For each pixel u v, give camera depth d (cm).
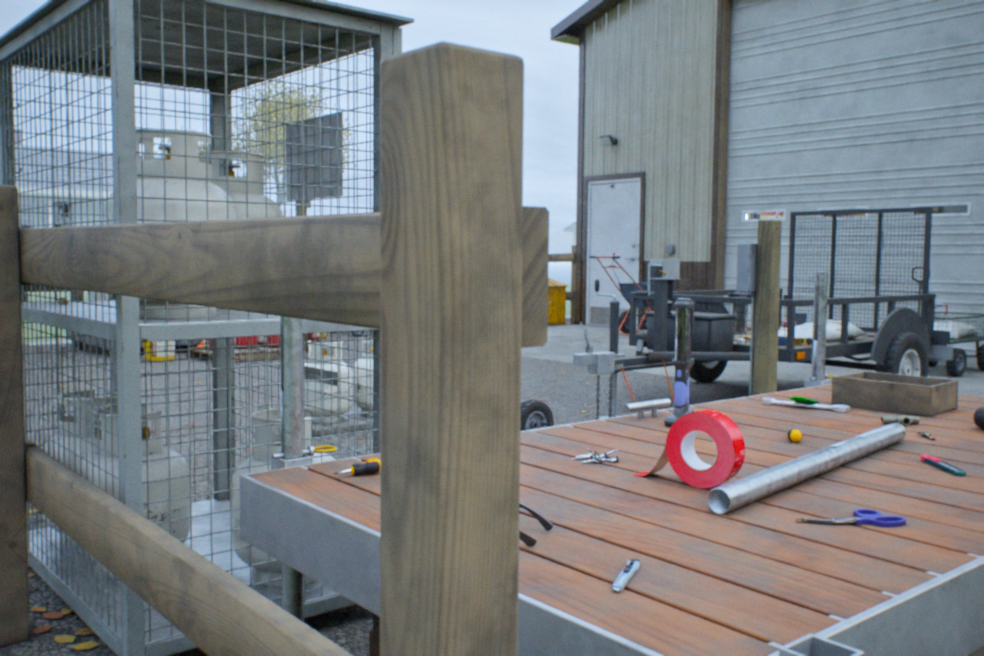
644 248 1259.5
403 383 84.7
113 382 369.3
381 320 87.2
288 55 284.1
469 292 82.0
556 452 218.1
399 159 83.8
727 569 136.7
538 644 122.8
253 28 253.9
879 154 1020.0
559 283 1356.9
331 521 164.3
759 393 485.9
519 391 86.7
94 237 185.5
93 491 197.1
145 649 212.8
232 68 309.0
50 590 273.3
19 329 232.0
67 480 207.5
